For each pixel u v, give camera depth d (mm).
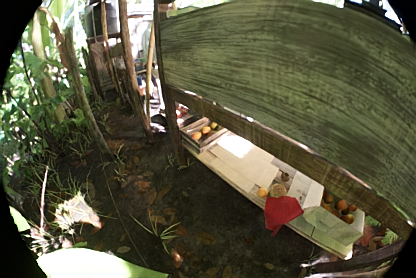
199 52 383
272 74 265
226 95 396
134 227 670
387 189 125
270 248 627
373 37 76
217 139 1011
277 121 313
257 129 388
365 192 186
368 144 158
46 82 687
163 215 796
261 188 688
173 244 642
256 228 750
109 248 458
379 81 103
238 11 228
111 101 2404
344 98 172
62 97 797
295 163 336
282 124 306
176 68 515
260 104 327
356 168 192
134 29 2694
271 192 661
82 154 984
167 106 744
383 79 95
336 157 227
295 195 682
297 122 273
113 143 1339
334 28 124
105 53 2469
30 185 348
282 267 508
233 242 678
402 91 67
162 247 614
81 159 937
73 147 996
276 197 633
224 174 813
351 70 140
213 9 263
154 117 1846
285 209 601
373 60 97
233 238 700
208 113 525
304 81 220
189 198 927
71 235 363
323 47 159
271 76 269
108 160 1086
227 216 827
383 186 135
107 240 496
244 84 332
